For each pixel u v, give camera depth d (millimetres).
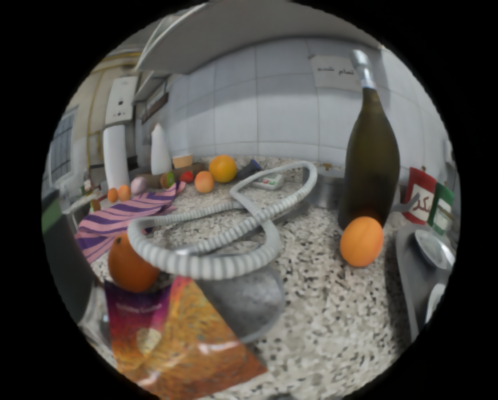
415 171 133
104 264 96
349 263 109
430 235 77
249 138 446
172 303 62
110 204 299
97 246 118
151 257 61
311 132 339
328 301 84
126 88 540
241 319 74
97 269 83
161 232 179
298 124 347
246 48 265
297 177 400
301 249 149
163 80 500
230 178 384
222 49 266
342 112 261
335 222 196
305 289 100
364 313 60
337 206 236
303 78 264
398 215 197
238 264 75
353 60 61
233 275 73
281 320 77
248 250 152
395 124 169
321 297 90
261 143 433
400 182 227
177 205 269
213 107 460
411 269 68
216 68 363
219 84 398
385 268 94
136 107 868
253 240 168
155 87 563
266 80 320
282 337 63
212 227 195
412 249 95
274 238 119
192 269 63
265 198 292
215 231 186
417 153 146
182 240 165
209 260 70
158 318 66
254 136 434
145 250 62
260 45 239
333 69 195
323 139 329
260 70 307
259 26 124
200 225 199
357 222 106
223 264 71
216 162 354
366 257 90
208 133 524
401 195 226
